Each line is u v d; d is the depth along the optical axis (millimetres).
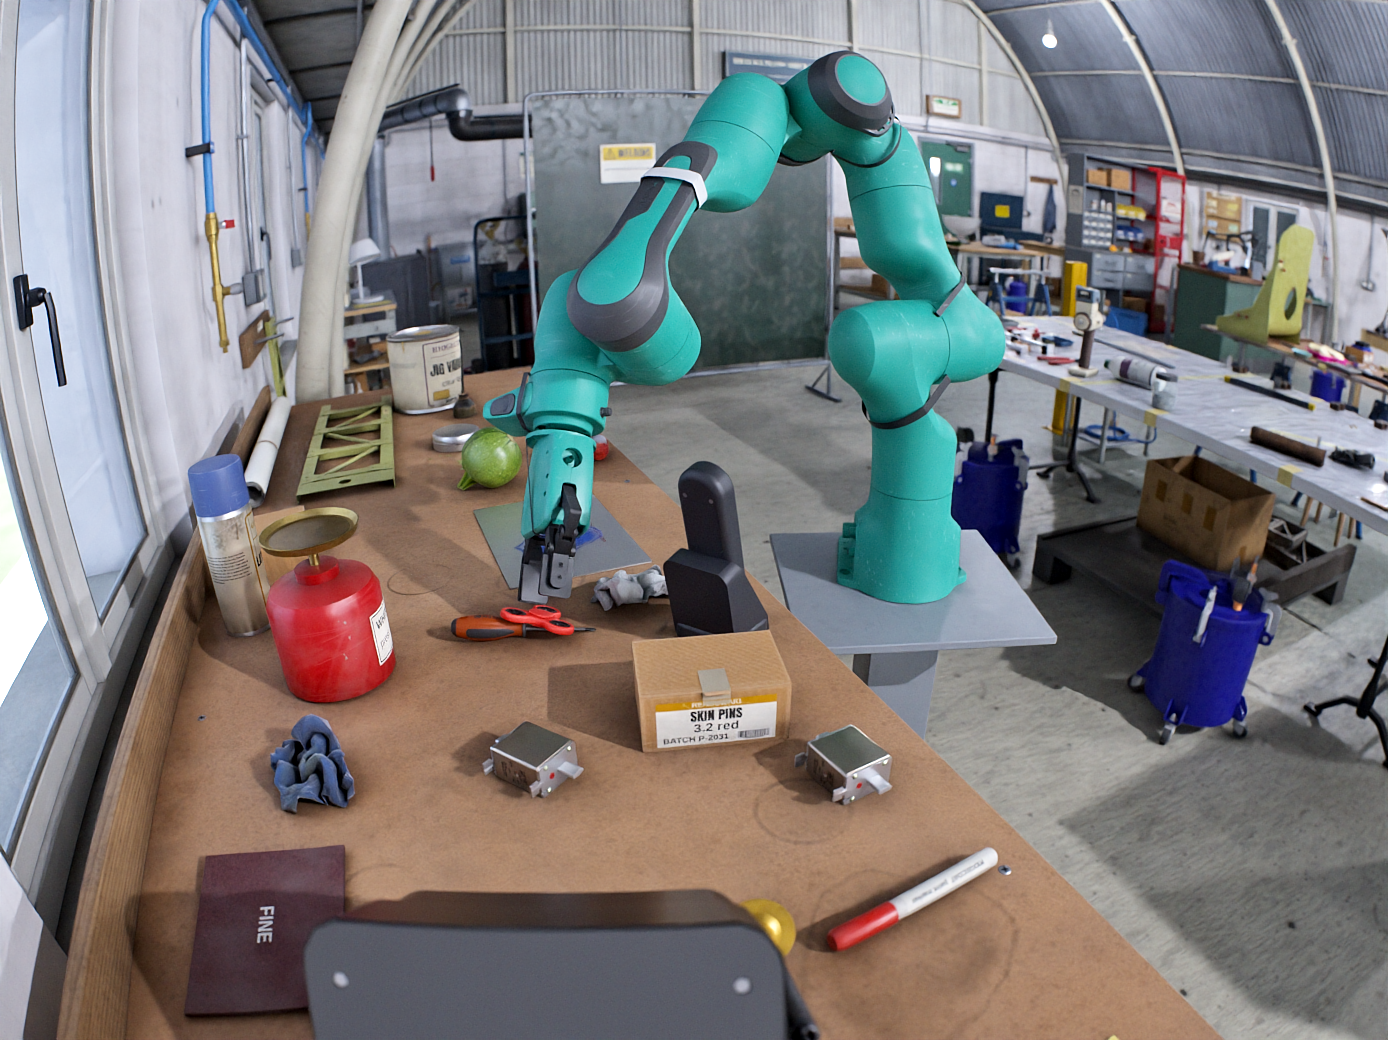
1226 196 8505
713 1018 288
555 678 772
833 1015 436
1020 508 2876
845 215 9953
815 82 839
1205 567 2567
